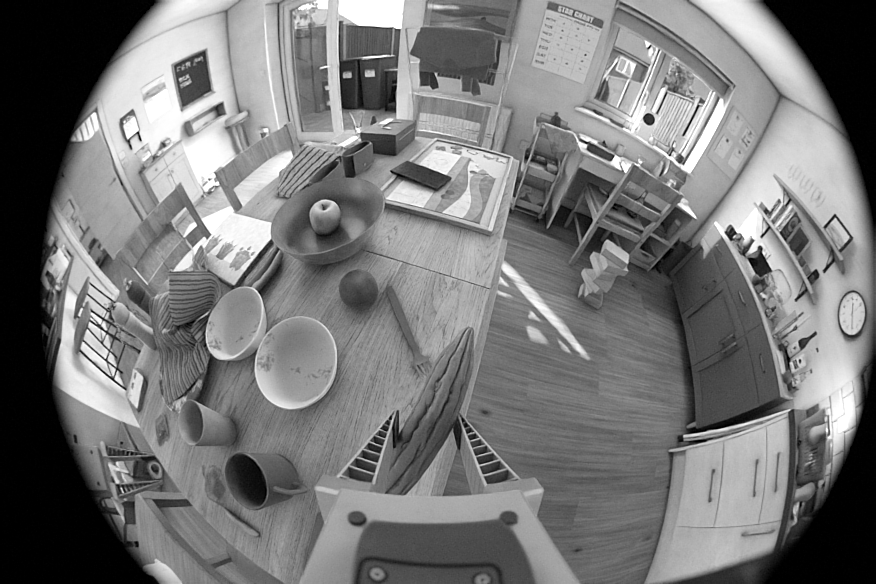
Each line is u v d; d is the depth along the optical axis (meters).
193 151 1.363
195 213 0.562
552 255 1.696
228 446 0.234
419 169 0.693
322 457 0.279
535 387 1.140
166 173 0.960
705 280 1.216
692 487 0.600
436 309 0.457
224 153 1.885
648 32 0.628
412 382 0.374
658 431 1.019
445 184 0.686
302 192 0.470
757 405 0.494
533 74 1.271
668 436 0.996
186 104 0.875
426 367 0.376
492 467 0.112
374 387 0.359
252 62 1.189
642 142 1.333
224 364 0.312
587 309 1.465
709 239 1.196
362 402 0.342
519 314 1.372
